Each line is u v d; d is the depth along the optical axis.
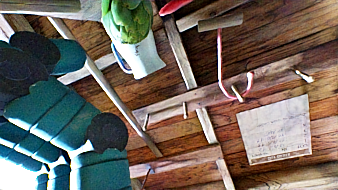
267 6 0.524
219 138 0.789
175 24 0.505
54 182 0.096
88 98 0.777
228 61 0.620
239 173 0.882
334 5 0.504
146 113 0.641
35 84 0.072
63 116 0.076
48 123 0.074
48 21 0.633
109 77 0.710
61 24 0.472
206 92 0.569
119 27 0.252
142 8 0.249
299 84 0.625
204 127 0.666
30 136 0.092
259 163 0.826
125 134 0.100
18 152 0.112
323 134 0.712
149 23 0.270
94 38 0.642
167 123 0.785
